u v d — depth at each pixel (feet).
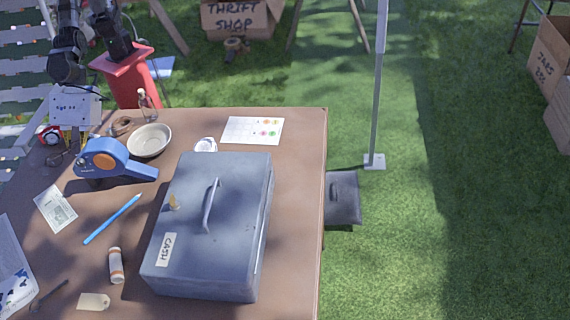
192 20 9.770
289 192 2.821
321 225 2.635
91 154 2.665
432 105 6.878
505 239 4.987
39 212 2.807
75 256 2.525
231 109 3.499
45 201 2.879
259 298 2.283
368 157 5.978
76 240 2.617
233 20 8.331
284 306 2.241
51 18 11.008
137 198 2.842
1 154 4.774
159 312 2.238
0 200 2.913
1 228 2.711
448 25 8.912
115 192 2.910
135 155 3.073
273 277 2.374
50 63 2.789
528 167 5.802
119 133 3.324
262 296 2.291
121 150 2.770
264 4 8.097
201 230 2.290
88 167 2.761
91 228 2.685
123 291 2.338
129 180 2.954
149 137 3.278
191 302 2.280
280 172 2.956
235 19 8.316
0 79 4.781
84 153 2.653
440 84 7.299
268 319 2.190
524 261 4.726
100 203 2.842
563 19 6.773
